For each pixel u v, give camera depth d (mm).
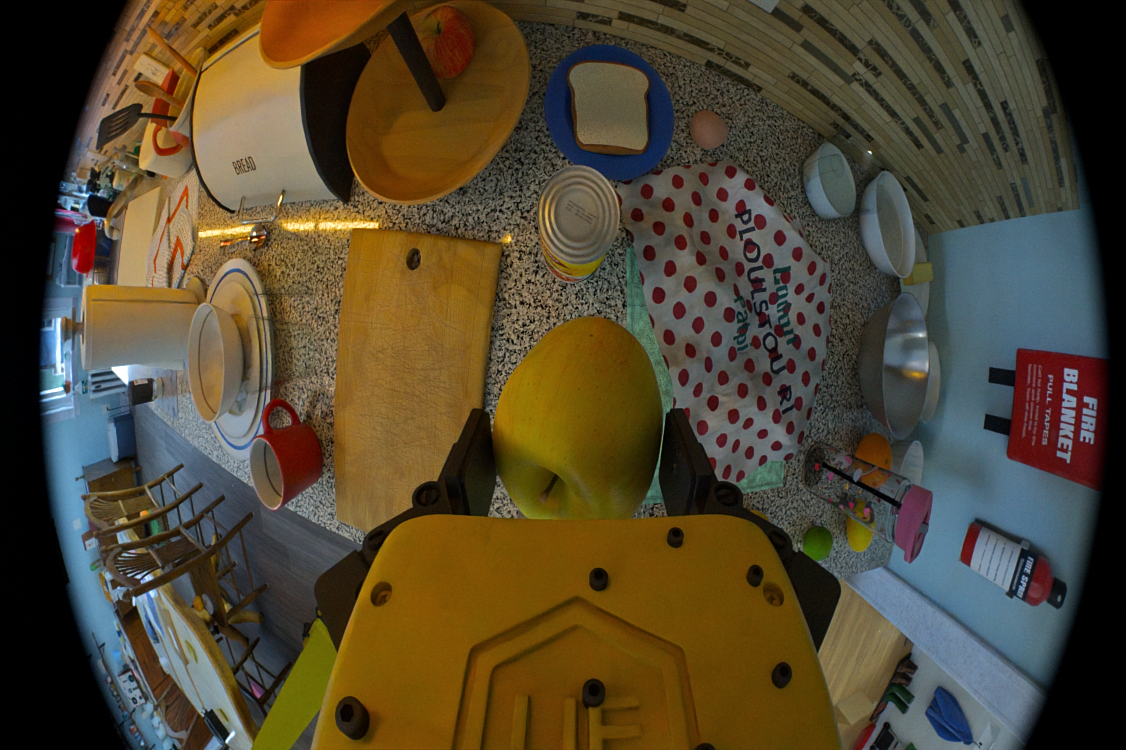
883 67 202
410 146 334
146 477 1115
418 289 358
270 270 352
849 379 421
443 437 372
